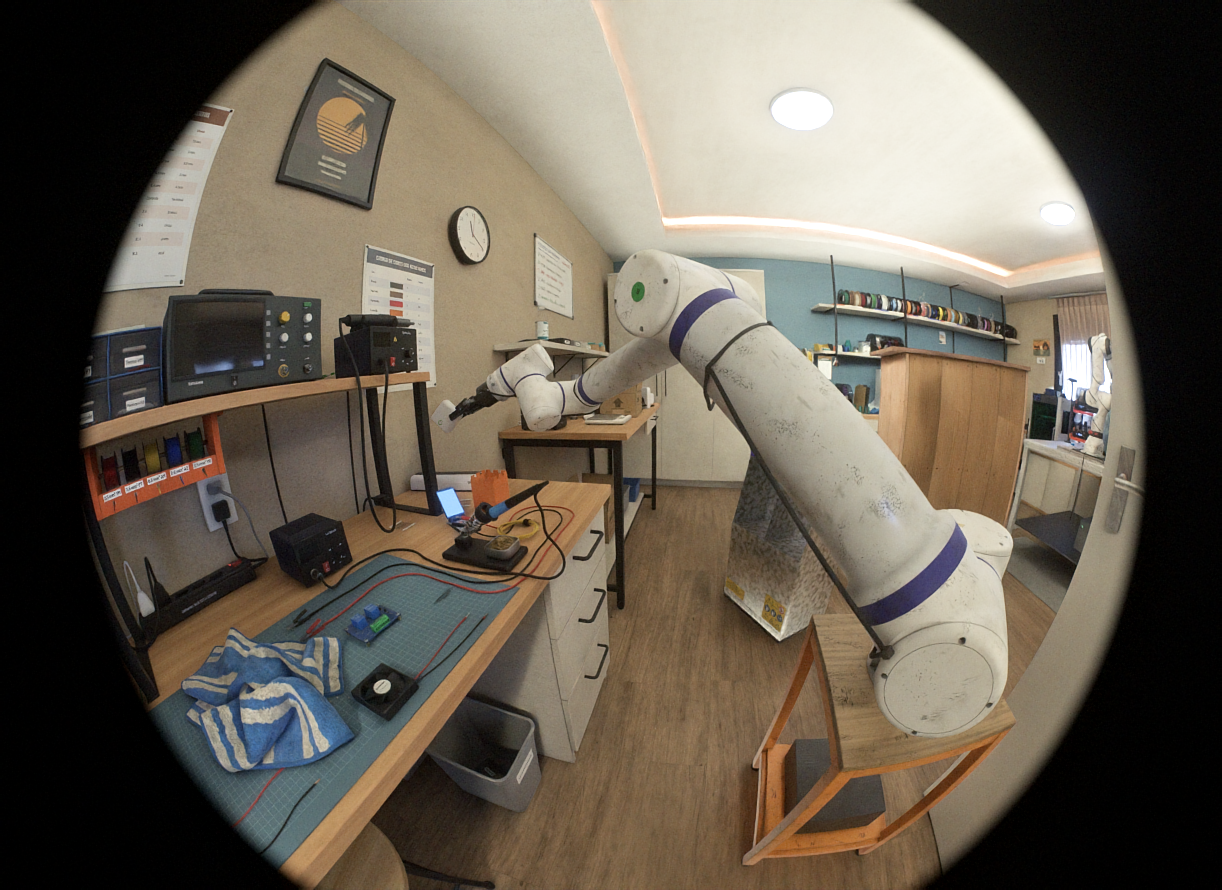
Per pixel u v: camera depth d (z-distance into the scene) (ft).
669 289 1.386
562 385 3.232
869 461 0.942
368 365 1.868
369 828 0.793
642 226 8.458
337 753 0.575
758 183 6.441
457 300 3.847
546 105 3.402
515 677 2.405
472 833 1.653
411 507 2.719
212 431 0.905
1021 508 6.112
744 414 1.258
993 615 0.559
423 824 1.603
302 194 1.507
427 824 1.618
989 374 3.287
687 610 5.180
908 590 0.754
